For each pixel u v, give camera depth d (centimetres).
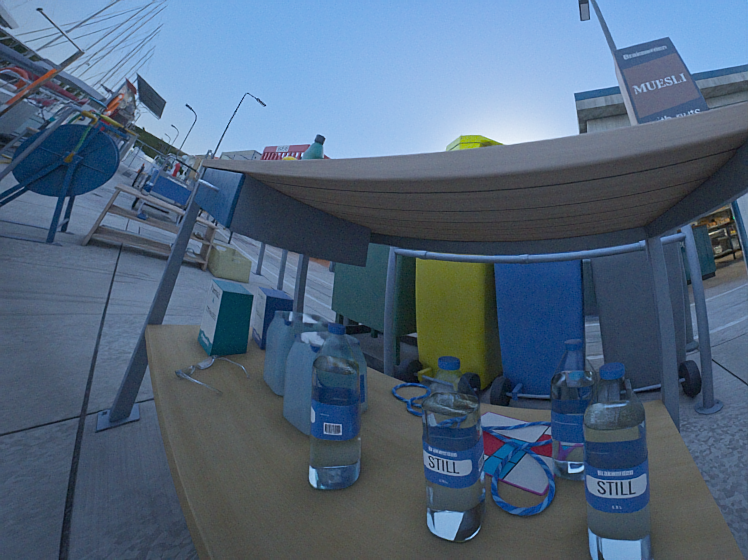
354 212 39.4
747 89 310.5
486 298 98.7
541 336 79.6
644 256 92.6
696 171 23.4
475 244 67.0
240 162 29.7
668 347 37.2
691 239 74.7
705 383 36.9
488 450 17.1
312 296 149.9
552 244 63.3
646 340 68.8
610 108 329.0
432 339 82.3
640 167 20.1
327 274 311.7
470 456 10.3
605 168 19.5
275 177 25.9
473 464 9.5
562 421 19.0
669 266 86.7
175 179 99.1
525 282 96.7
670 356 35.3
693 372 45.5
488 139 36.7
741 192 19.5
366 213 38.4
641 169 20.5
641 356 64.4
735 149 19.7
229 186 26.0
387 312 74.7
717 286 203.2
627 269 91.1
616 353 68.2
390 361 59.3
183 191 110.3
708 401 31.2
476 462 9.9
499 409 33.2
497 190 22.9
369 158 23.3
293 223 36.9
